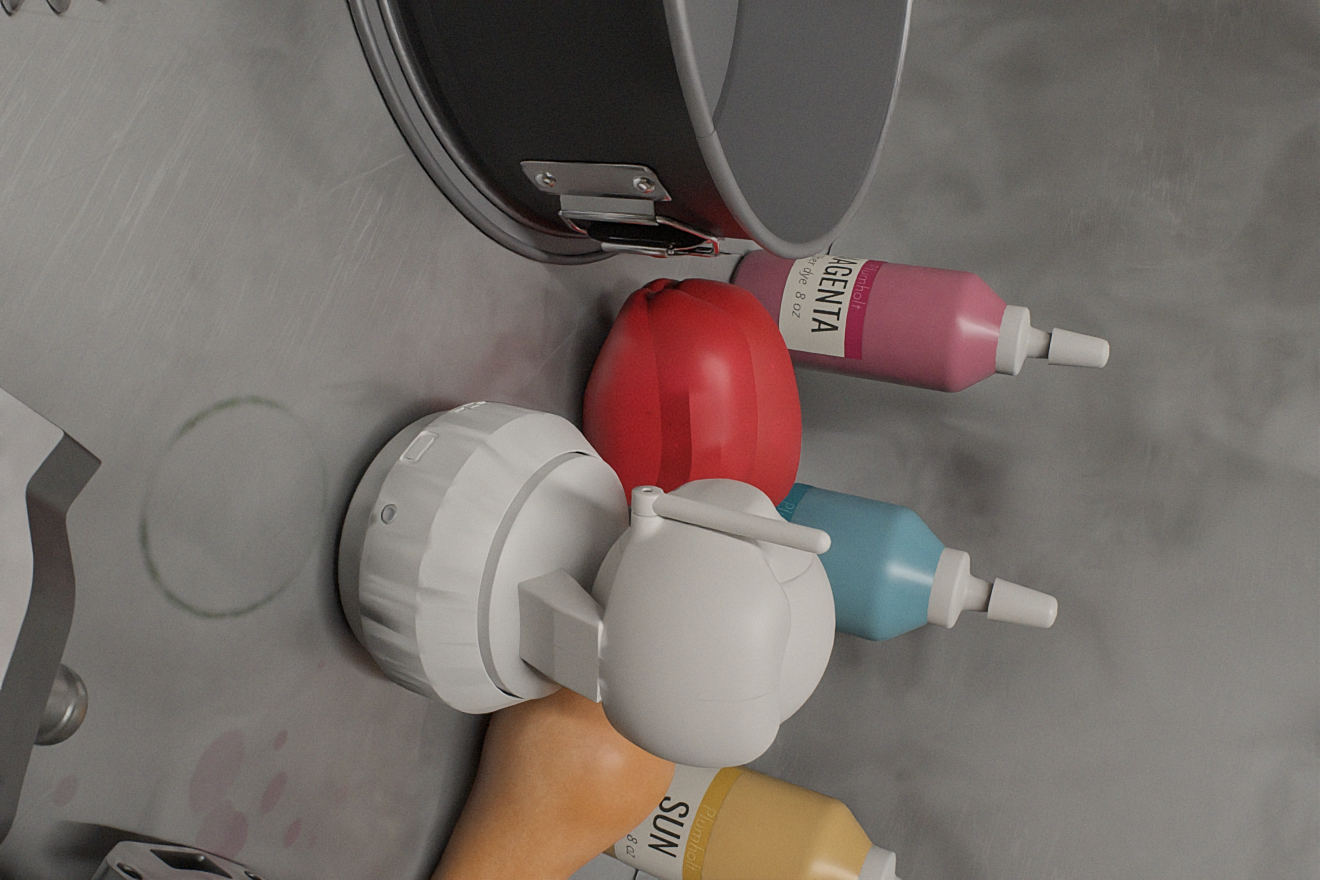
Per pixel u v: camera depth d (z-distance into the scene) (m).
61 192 0.148
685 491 0.210
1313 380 0.418
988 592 0.331
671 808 0.345
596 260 0.309
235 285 0.187
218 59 0.171
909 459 0.486
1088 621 0.424
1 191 0.138
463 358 0.261
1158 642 0.408
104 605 0.172
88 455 0.112
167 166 0.166
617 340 0.302
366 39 0.200
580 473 0.229
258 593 0.209
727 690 0.186
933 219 0.530
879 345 0.390
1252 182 0.463
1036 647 0.429
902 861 0.417
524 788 0.272
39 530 0.103
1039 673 0.424
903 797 0.428
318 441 0.217
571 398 0.319
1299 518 0.401
